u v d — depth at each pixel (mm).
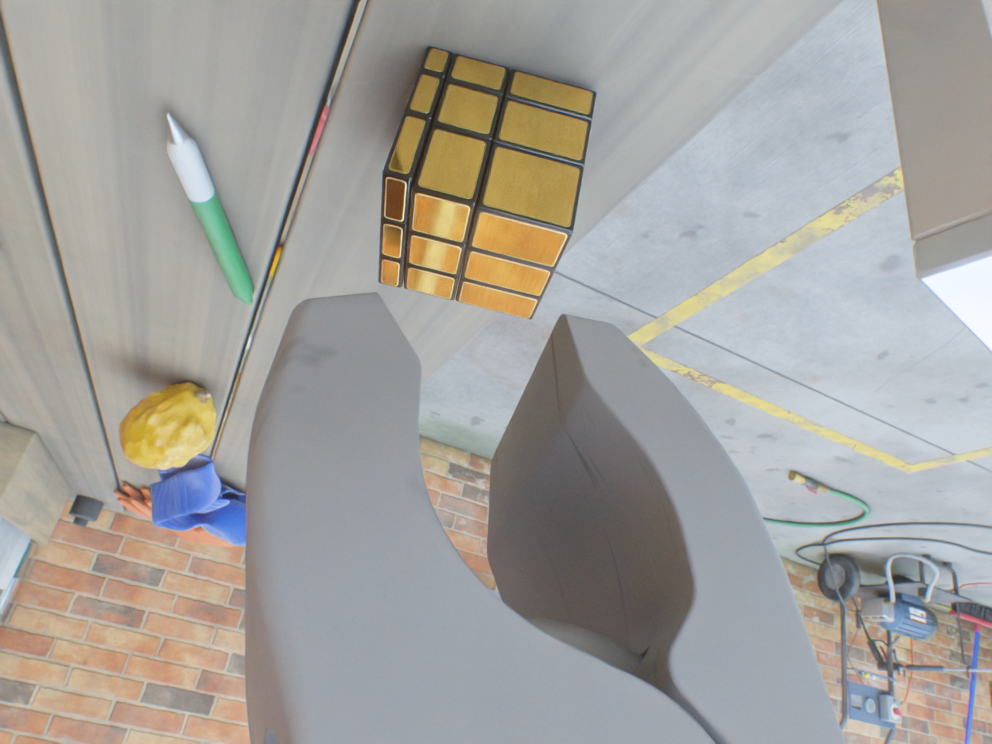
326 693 72
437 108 201
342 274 347
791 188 1371
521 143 200
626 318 1927
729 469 114
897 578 3719
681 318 1871
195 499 764
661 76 207
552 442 138
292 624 76
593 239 1641
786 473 2722
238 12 215
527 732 75
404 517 90
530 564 153
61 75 255
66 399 654
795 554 3742
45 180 321
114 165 300
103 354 521
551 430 139
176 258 365
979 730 4049
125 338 482
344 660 75
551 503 141
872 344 1805
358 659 76
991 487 2469
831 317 1734
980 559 3228
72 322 482
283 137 264
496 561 169
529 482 149
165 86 251
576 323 142
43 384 624
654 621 103
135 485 989
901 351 1807
